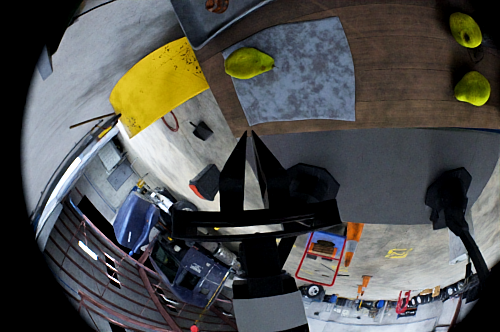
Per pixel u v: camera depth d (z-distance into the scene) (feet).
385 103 0.819
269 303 0.302
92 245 16.129
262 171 0.490
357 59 0.743
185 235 0.351
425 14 0.336
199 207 15.757
